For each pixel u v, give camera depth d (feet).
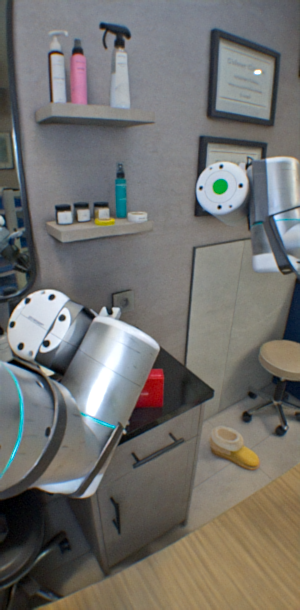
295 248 1.726
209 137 3.508
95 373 1.162
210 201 1.872
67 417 0.861
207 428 5.797
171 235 3.846
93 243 3.302
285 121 4.199
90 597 1.849
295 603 1.751
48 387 0.854
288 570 1.985
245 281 5.000
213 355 5.289
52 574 3.478
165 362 3.338
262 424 5.875
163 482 3.230
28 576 2.559
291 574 1.955
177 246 3.967
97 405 1.131
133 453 2.691
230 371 5.802
